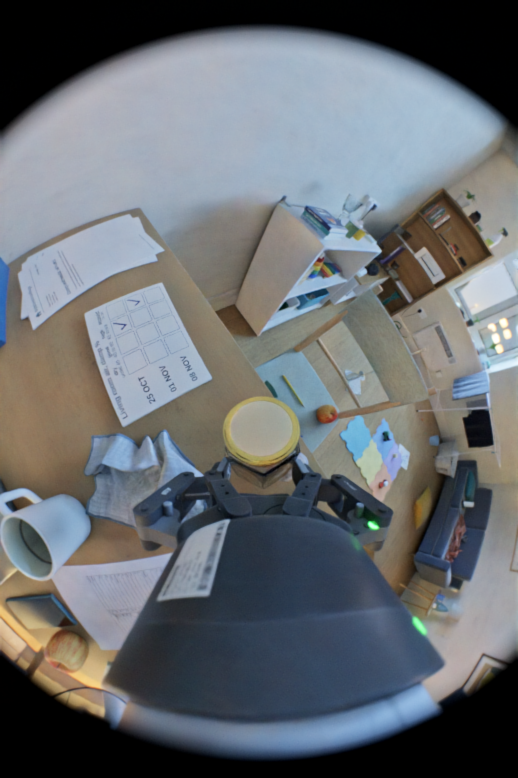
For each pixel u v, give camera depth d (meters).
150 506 0.071
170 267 0.279
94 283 0.214
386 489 1.344
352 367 1.476
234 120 0.156
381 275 1.363
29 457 0.132
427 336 1.699
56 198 0.119
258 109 0.135
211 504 0.099
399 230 0.844
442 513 1.422
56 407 0.168
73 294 0.195
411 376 0.412
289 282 0.731
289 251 0.626
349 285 1.192
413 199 0.723
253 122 0.172
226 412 0.263
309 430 0.644
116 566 0.146
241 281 0.988
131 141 0.115
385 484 1.280
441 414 2.006
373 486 1.285
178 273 0.282
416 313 1.726
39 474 0.135
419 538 1.490
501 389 1.127
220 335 0.287
